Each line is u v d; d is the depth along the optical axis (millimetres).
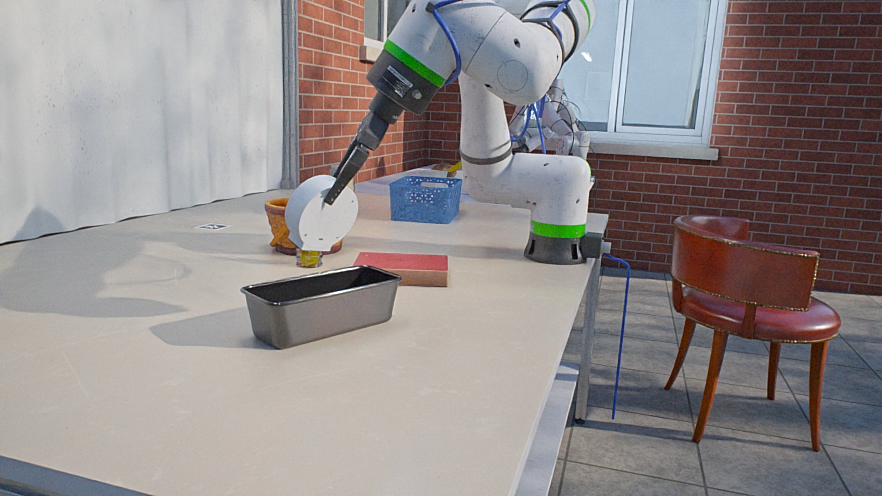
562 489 1983
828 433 2412
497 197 1529
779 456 2232
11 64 1437
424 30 861
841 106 4211
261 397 766
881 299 4294
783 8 4195
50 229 1593
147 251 1451
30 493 646
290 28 2446
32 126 1504
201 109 2071
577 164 1466
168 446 651
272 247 1542
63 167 1592
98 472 601
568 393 2131
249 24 2272
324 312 942
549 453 1753
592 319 2304
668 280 4553
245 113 2309
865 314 3940
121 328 971
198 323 1006
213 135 2157
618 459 2168
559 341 995
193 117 2052
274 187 2540
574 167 1461
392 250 1564
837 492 2029
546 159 1489
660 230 4699
